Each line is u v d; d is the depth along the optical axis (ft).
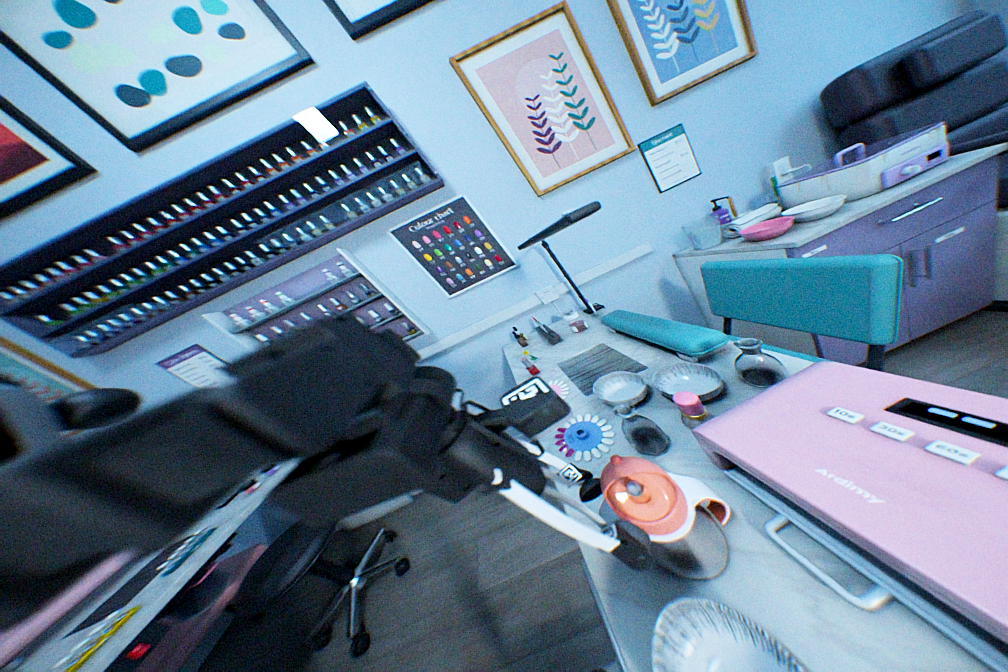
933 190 2.333
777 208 2.998
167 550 2.495
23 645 1.898
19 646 1.885
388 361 0.414
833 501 0.608
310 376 0.266
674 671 0.625
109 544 0.201
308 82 2.566
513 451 0.632
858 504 0.586
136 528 0.205
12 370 3.036
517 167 3.070
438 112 2.789
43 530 0.213
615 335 2.498
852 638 0.589
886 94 2.794
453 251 3.253
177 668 2.257
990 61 2.837
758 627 0.591
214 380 3.405
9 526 0.208
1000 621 0.406
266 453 0.209
